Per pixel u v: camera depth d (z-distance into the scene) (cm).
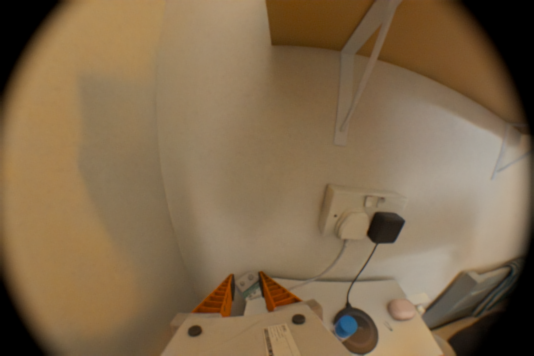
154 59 18.1
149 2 11.7
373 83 16.0
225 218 28.0
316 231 26.0
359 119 18.4
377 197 18.4
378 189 21.4
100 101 12.0
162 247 27.7
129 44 12.6
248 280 14.9
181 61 18.7
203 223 29.4
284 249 28.6
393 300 19.2
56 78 6.1
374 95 16.6
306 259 28.8
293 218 25.7
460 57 6.5
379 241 17.5
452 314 26.1
